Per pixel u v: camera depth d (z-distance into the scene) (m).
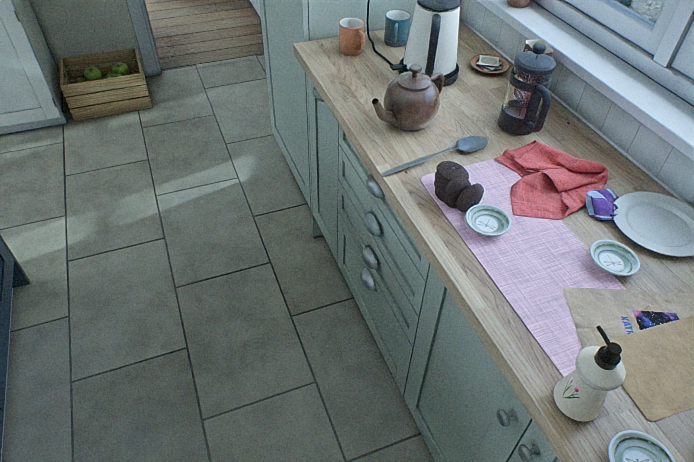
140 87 2.966
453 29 1.466
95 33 3.049
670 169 1.230
